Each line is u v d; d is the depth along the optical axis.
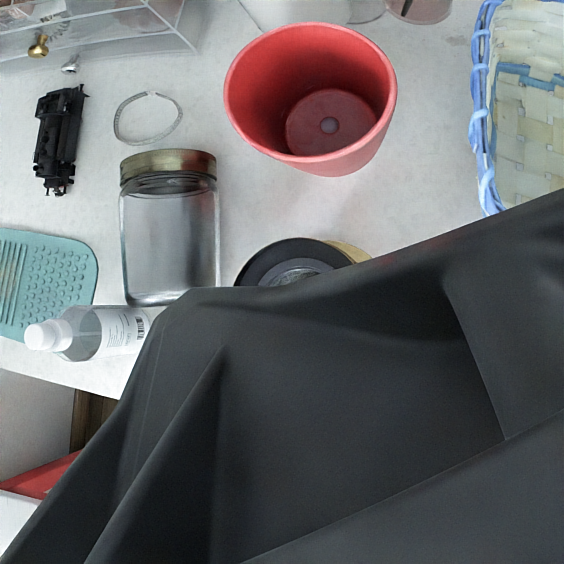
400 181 0.376
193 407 0.063
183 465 0.057
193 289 0.100
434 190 0.371
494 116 0.335
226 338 0.077
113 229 0.440
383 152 0.375
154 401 0.083
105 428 0.080
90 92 0.426
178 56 0.401
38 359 0.479
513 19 0.259
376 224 0.386
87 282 0.449
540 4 0.241
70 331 0.344
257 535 0.051
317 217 0.396
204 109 0.404
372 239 0.389
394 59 0.359
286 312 0.066
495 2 0.230
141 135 0.421
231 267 0.419
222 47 0.390
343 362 0.056
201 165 0.358
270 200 0.403
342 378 0.055
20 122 0.450
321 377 0.057
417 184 0.373
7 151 0.458
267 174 0.400
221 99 0.399
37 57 0.352
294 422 0.056
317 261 0.317
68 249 0.450
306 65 0.334
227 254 0.418
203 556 0.052
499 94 0.334
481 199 0.257
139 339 0.420
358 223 0.389
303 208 0.398
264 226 0.408
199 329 0.086
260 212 0.407
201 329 0.085
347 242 0.394
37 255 0.459
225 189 0.410
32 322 0.470
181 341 0.088
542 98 0.329
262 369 0.066
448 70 0.349
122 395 0.089
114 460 0.078
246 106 0.325
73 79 0.429
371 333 0.054
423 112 0.362
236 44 0.387
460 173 0.364
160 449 0.056
